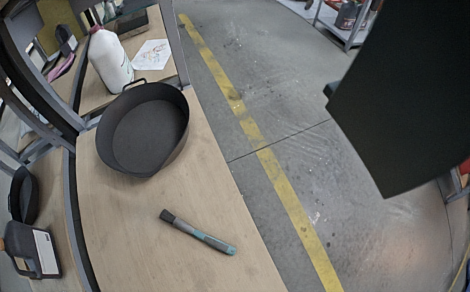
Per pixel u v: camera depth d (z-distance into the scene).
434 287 0.341
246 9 1.458
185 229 0.452
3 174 0.645
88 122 0.655
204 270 0.424
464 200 0.584
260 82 0.986
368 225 0.635
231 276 0.418
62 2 0.708
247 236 0.470
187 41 1.182
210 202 0.513
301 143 0.816
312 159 0.780
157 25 0.983
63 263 0.370
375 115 0.092
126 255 0.427
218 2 1.547
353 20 1.115
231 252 0.437
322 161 0.776
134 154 0.572
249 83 0.980
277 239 0.630
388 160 0.092
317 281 0.545
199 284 0.405
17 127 0.863
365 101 0.096
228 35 1.215
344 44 1.253
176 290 0.392
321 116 0.889
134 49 0.861
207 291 0.396
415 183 0.073
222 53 1.107
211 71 1.023
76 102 0.939
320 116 0.889
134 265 0.415
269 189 0.720
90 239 0.434
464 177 0.502
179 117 0.640
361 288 0.504
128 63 0.695
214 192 0.526
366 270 0.541
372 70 0.082
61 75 0.812
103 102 0.685
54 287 0.301
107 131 0.573
